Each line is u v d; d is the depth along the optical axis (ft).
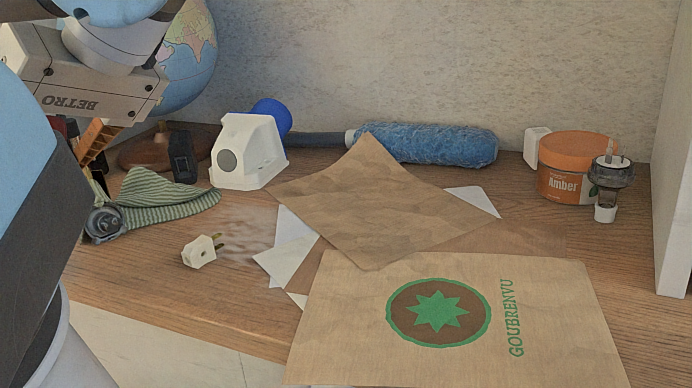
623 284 1.501
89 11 0.834
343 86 2.624
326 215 1.978
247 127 2.272
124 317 1.789
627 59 2.040
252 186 2.249
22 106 0.421
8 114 0.404
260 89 2.849
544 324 1.373
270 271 1.688
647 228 1.744
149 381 1.964
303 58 2.652
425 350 1.331
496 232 1.777
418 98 2.481
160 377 1.915
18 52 1.142
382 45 2.443
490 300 1.475
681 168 1.317
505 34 2.191
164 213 2.111
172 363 1.786
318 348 1.369
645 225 1.761
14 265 0.394
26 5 0.897
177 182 2.337
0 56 1.181
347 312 1.478
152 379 1.947
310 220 1.952
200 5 2.342
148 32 1.214
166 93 2.313
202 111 3.098
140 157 2.531
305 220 1.958
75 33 1.188
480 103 2.364
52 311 0.504
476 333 1.369
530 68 2.207
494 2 2.155
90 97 1.323
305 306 1.517
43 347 0.485
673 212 1.344
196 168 2.403
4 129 0.399
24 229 0.408
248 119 2.315
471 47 2.274
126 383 2.050
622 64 2.055
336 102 2.681
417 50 2.382
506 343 1.329
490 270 1.589
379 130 2.364
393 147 2.312
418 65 2.410
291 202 2.102
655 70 2.016
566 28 2.084
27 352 0.466
